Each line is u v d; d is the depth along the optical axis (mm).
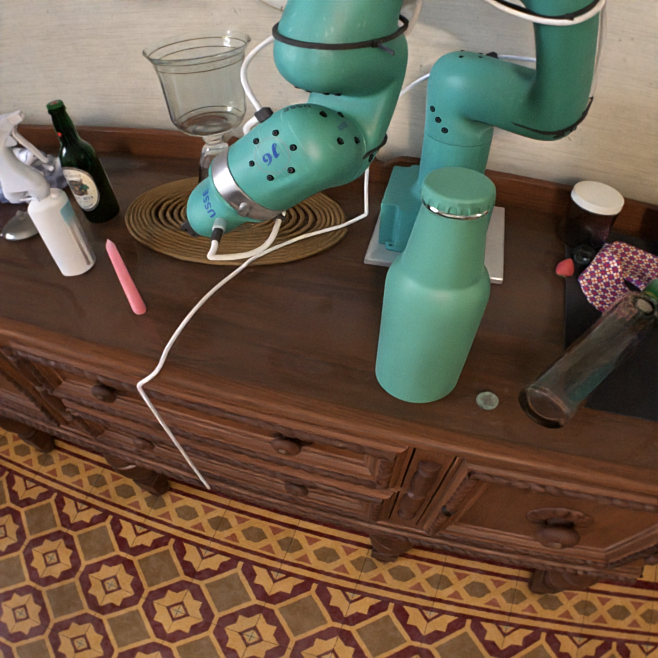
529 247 711
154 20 713
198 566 1223
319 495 842
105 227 762
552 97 409
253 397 549
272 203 406
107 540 1263
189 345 599
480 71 474
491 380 557
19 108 943
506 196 768
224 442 721
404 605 1147
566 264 641
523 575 1182
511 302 637
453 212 342
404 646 1074
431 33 628
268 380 564
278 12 659
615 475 471
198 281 672
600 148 688
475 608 1131
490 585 1170
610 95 616
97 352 593
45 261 712
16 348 690
